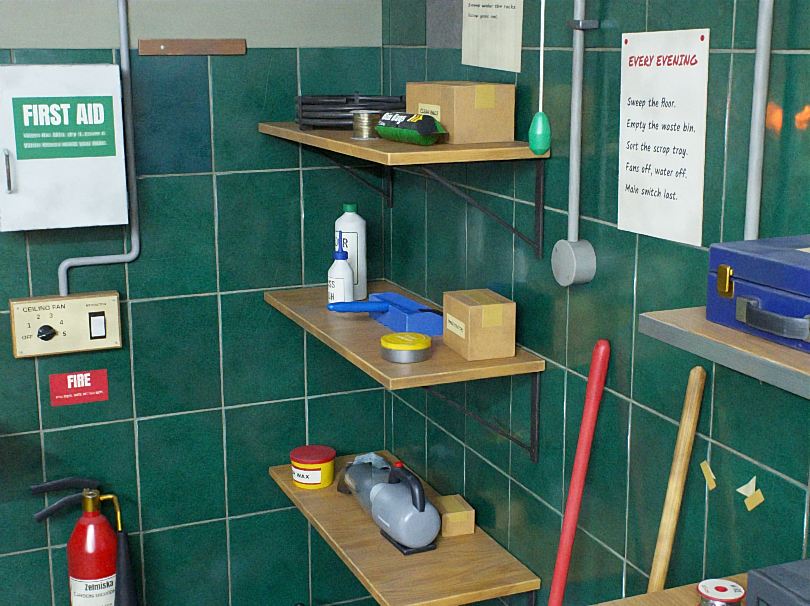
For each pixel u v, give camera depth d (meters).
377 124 2.119
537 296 2.113
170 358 2.644
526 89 2.084
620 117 1.813
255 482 2.784
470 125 2.064
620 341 1.874
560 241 1.937
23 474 2.570
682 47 1.655
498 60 2.167
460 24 2.311
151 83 2.508
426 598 2.121
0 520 2.571
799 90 1.453
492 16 2.174
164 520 2.715
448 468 2.550
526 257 2.138
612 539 1.951
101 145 2.369
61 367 2.555
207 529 2.761
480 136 2.077
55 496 2.607
